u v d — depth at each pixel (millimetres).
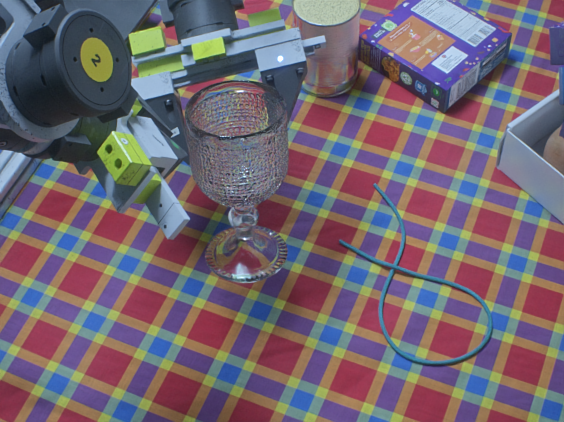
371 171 1031
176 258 969
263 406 868
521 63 1127
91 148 659
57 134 580
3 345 912
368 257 959
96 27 552
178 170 1039
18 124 555
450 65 1073
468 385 875
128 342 912
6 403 874
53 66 525
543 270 949
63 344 911
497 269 952
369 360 894
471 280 945
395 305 930
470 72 1073
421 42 1097
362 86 1108
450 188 1015
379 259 963
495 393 869
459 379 879
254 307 932
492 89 1102
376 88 1106
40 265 968
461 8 1132
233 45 846
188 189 1022
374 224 989
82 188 1027
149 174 647
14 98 552
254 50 849
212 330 918
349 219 994
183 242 981
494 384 875
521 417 854
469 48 1090
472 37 1101
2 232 994
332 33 1020
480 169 1030
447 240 975
